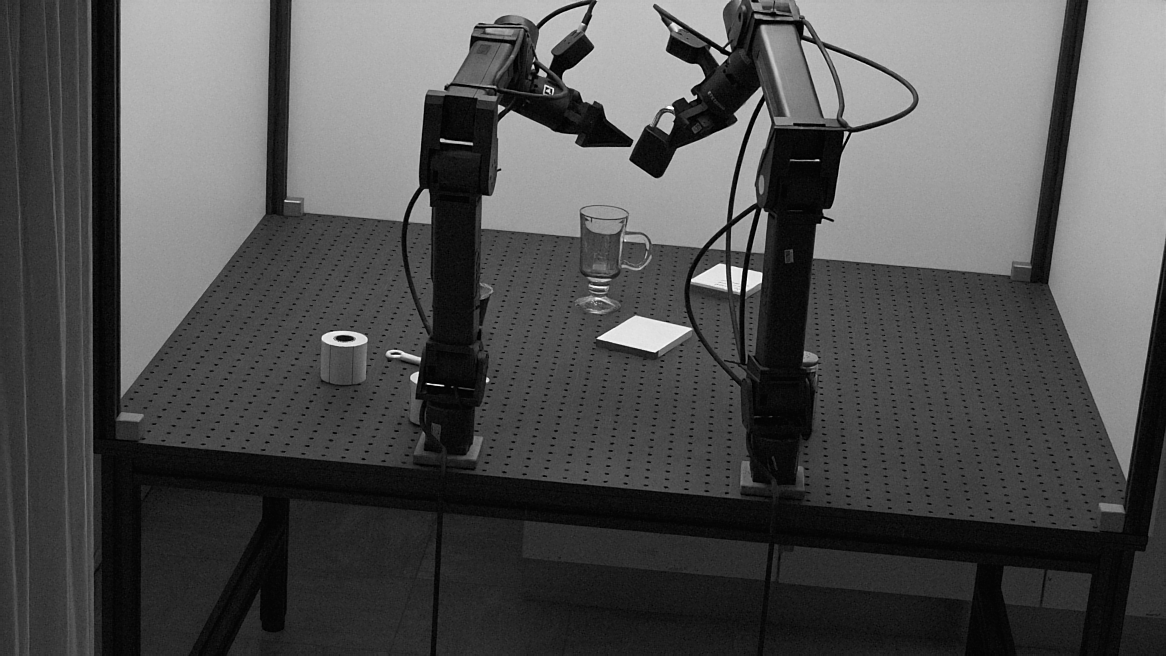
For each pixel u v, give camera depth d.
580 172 3.689
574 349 3.196
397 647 3.921
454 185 2.624
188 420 2.833
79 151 1.816
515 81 2.812
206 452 2.751
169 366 3.010
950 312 3.489
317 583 4.138
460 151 2.622
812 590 4.096
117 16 2.602
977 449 2.942
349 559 4.246
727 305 3.440
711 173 3.676
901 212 3.677
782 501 2.728
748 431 2.726
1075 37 3.543
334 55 3.652
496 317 3.304
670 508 2.748
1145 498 2.695
